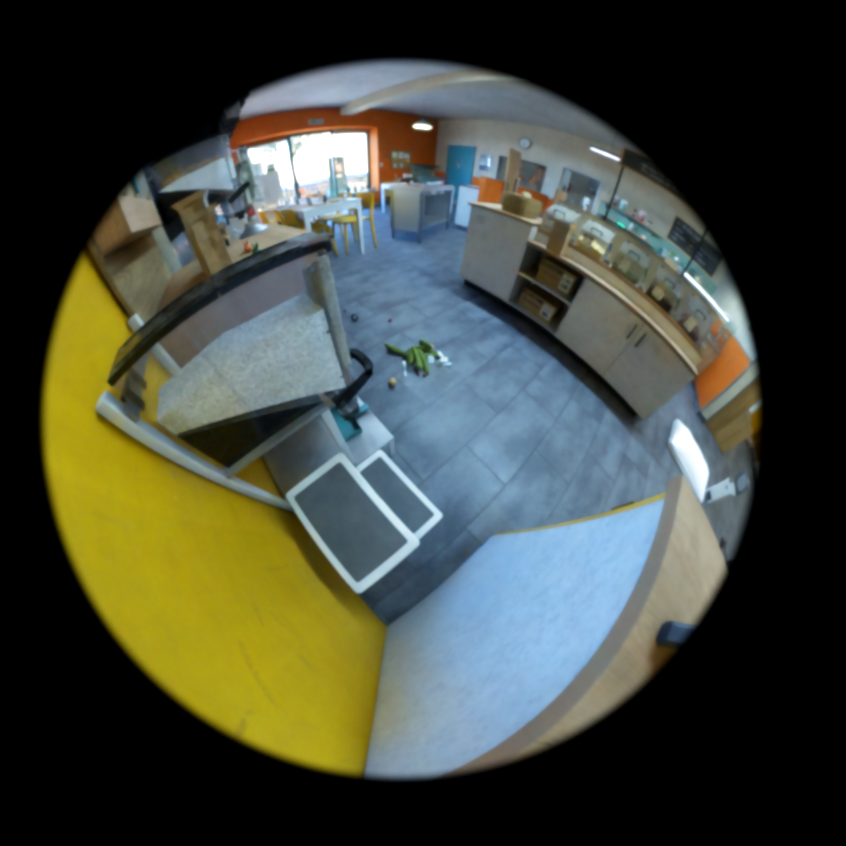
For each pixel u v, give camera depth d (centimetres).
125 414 17.3
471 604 44.5
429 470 109.5
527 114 130.9
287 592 37.7
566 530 40.0
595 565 22.9
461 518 97.8
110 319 18.1
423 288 193.9
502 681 15.3
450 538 93.3
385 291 190.0
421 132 314.7
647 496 94.8
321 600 47.5
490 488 104.7
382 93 125.3
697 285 103.9
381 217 368.5
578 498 99.6
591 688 6.1
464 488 105.0
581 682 7.5
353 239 280.2
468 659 24.6
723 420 96.2
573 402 131.9
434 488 105.1
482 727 8.9
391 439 94.6
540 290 157.4
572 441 117.2
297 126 184.8
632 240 75.7
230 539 33.6
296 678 17.7
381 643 51.1
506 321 172.3
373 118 236.0
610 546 23.1
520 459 112.1
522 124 183.4
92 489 9.0
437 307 177.4
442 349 151.1
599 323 114.4
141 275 29.0
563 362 151.2
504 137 243.2
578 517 94.3
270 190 290.4
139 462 19.9
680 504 14.1
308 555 64.8
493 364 145.6
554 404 130.5
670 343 73.6
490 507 100.0
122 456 16.4
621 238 82.1
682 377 73.7
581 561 26.9
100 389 14.5
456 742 7.8
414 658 34.4
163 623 8.8
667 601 8.5
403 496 81.5
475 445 116.2
